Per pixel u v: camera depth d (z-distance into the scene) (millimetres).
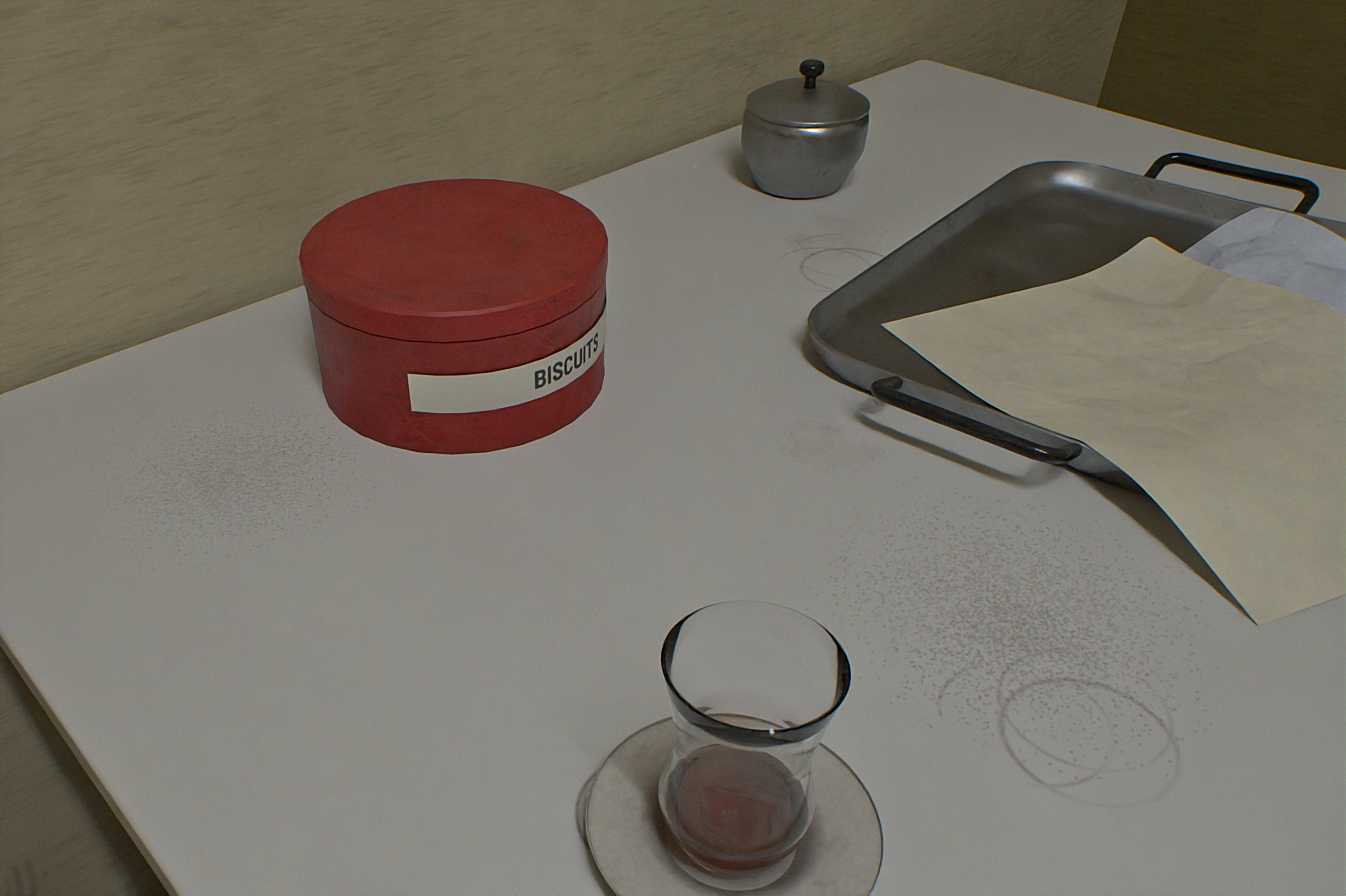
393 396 612
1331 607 515
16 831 886
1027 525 565
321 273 609
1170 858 418
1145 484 551
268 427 654
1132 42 1328
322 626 527
